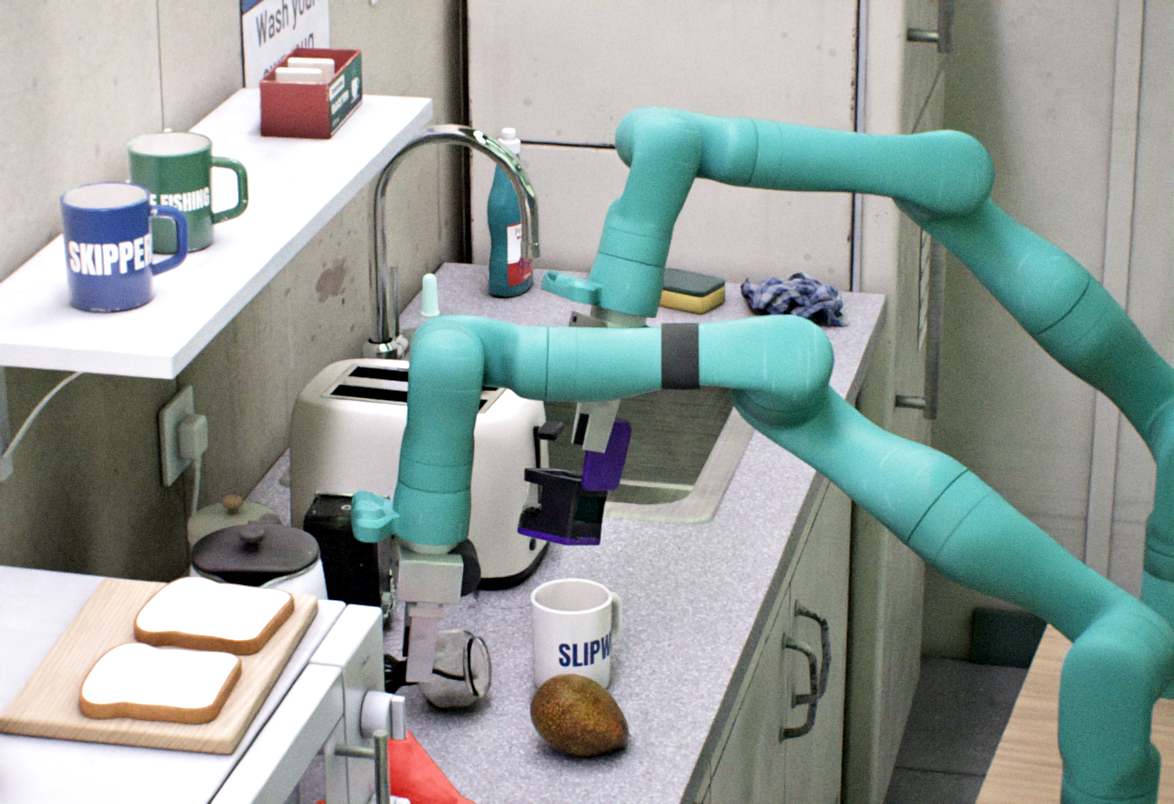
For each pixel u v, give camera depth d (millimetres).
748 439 3505
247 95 3188
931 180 2994
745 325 2744
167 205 2564
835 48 3909
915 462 2721
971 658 4977
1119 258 4661
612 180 4051
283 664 2352
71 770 2199
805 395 2730
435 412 2730
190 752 2227
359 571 2979
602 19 3968
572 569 3176
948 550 2695
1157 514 3157
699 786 2806
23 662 2367
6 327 2516
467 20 4137
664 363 2727
